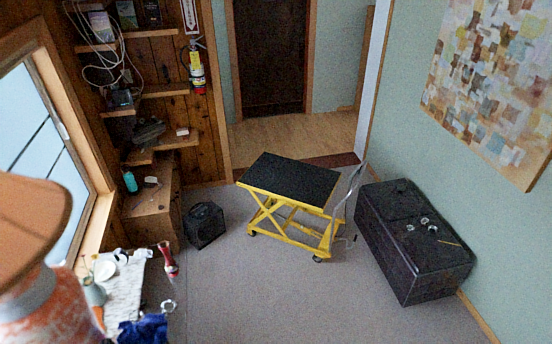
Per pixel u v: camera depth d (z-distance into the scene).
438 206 2.454
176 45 2.450
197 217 2.595
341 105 4.655
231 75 4.009
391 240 2.277
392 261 2.308
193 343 2.091
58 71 1.684
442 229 2.277
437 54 2.162
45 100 1.708
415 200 2.518
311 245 2.735
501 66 1.690
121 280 1.606
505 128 1.723
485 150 1.881
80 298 1.001
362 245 2.729
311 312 2.258
